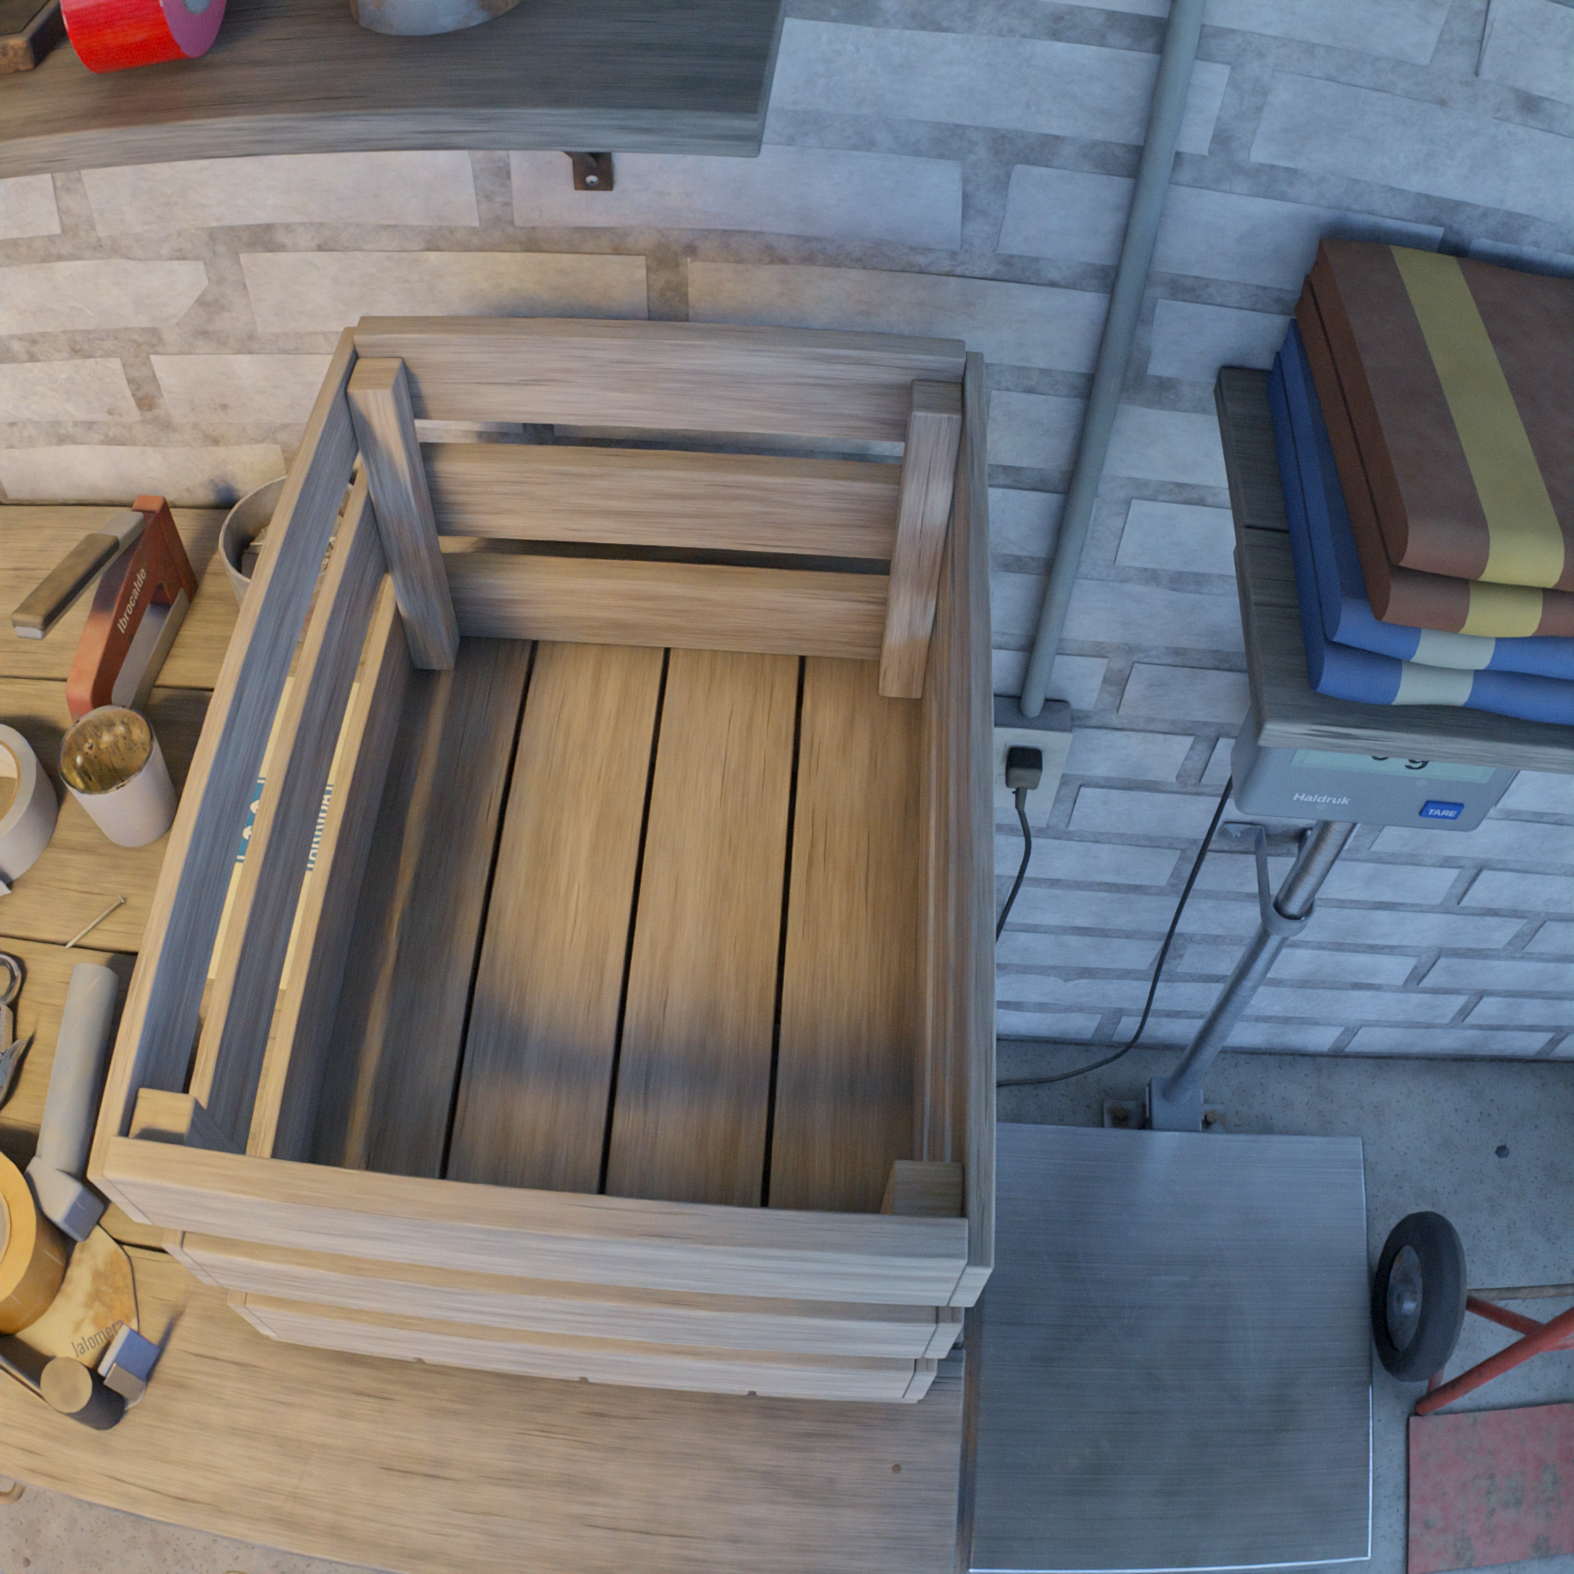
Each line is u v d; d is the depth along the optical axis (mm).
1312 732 832
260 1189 563
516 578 997
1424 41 757
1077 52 801
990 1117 603
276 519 759
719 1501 780
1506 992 1718
